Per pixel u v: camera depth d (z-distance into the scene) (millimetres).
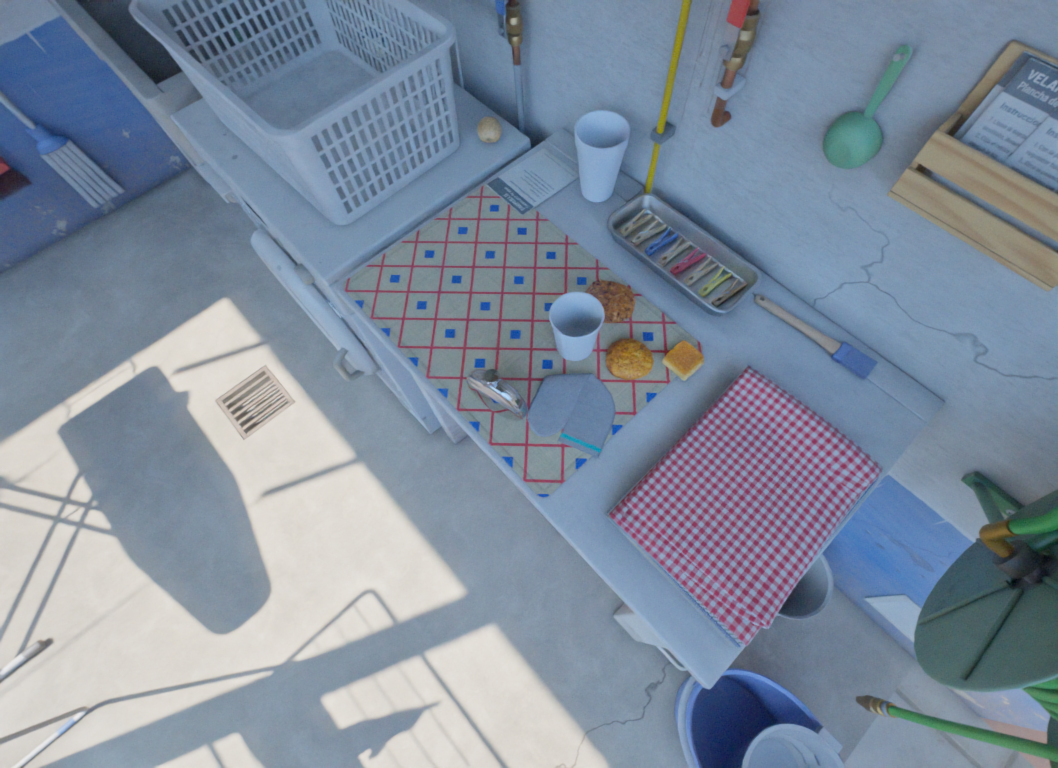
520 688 1385
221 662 1427
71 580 1525
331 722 1362
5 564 1549
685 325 844
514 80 1000
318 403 1744
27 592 1514
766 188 774
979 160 508
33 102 1745
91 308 1926
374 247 945
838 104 620
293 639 1447
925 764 1297
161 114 1139
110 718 1377
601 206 953
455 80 1233
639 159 938
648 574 687
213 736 1355
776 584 644
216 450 1683
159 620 1475
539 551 1530
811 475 697
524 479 741
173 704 1388
